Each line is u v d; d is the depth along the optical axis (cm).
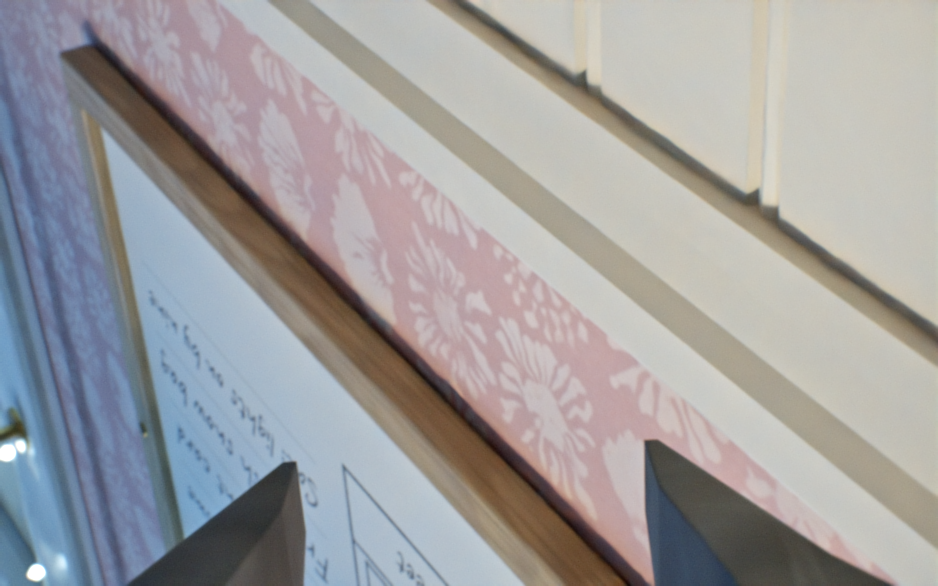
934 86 33.2
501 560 56.3
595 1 42.6
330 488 71.1
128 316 87.5
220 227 69.2
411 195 56.6
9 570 159.7
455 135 48.3
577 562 53.4
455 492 57.6
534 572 54.2
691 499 17.8
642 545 51.2
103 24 79.1
